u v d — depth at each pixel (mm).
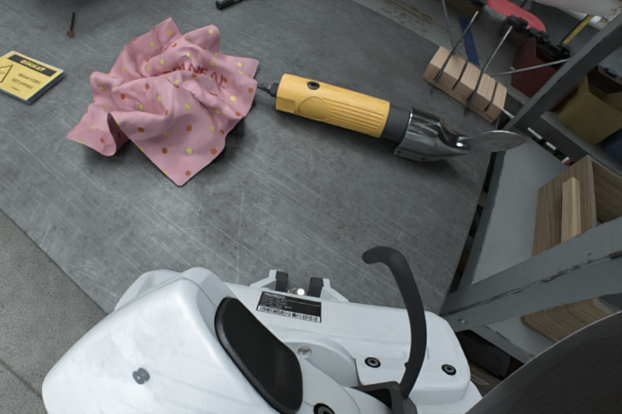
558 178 400
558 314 281
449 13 643
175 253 246
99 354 65
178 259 244
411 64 435
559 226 349
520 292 241
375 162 329
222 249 255
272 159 306
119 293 221
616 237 169
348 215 293
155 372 62
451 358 153
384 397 105
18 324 847
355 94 307
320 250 272
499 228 388
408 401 95
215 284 77
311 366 88
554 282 209
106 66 326
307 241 273
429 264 286
